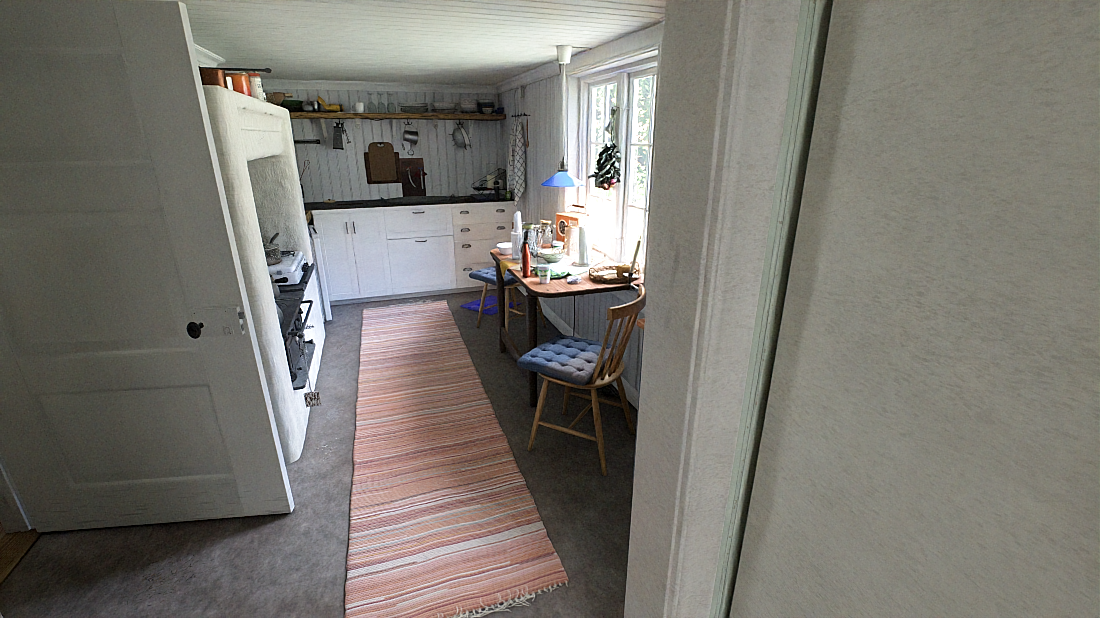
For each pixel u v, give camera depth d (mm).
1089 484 444
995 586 529
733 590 1025
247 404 1865
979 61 489
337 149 4706
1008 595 517
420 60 3297
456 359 3492
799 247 735
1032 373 478
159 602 1657
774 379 816
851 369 674
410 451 2471
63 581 1729
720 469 864
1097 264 423
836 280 681
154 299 1694
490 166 5247
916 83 550
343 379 3214
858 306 653
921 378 583
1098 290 424
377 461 2394
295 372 2572
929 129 543
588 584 1741
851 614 717
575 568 1806
